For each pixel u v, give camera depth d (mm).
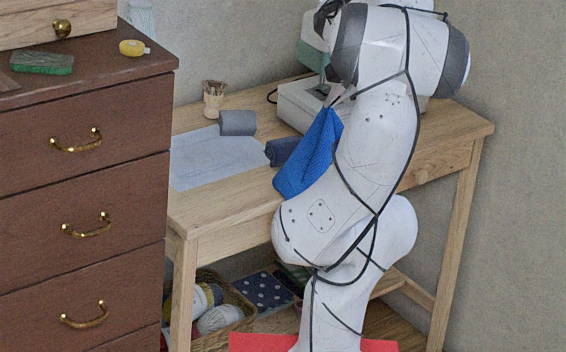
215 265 3050
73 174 2008
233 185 2420
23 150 1914
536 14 2676
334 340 1886
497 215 2920
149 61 2029
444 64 1618
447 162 2798
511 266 2920
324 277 1892
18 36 1998
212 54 2725
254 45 2806
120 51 2042
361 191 1694
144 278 2238
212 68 2744
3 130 1870
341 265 1893
